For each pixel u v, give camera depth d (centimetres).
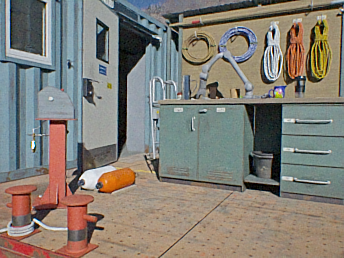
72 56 350.4
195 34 301.2
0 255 139.5
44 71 318.5
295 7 264.7
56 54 328.0
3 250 138.4
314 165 225.1
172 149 279.2
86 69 319.4
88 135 327.3
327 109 220.2
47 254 126.8
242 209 205.4
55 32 325.9
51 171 208.5
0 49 269.4
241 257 134.1
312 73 264.8
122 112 842.7
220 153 258.1
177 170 277.4
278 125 279.0
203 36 310.3
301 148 228.8
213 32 305.3
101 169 259.0
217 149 259.3
